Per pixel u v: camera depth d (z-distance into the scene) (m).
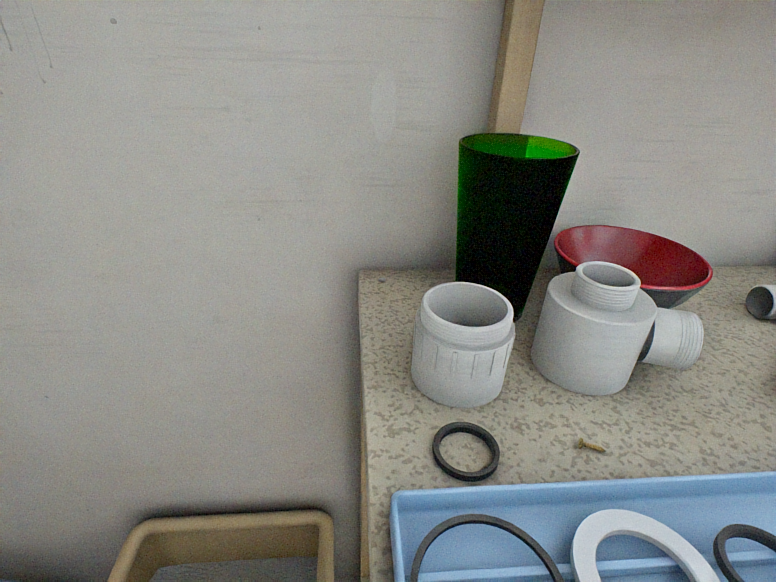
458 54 0.370
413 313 0.391
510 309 0.284
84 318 0.478
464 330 0.263
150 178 0.404
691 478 0.228
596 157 0.426
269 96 0.376
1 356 0.496
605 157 0.427
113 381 0.527
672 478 0.228
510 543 0.213
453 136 0.405
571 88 0.391
